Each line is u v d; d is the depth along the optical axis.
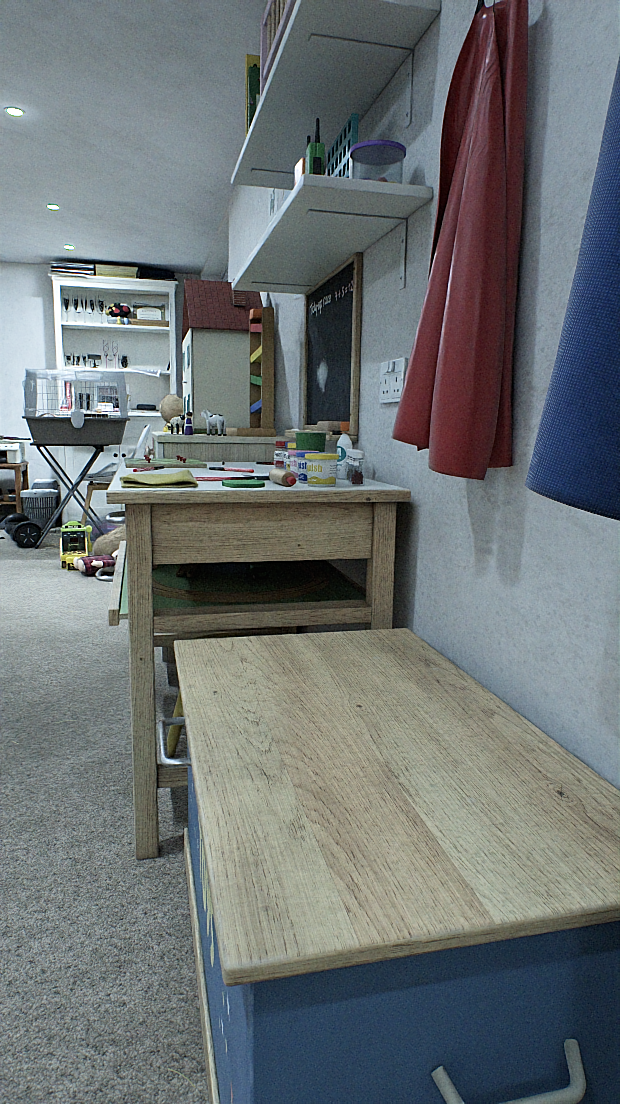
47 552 4.636
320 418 2.081
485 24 0.969
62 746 1.864
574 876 0.609
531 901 0.575
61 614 3.146
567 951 0.581
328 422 1.796
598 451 0.591
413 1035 0.558
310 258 1.748
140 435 5.759
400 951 0.532
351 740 0.866
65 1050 0.962
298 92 1.532
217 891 0.581
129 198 4.043
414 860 0.627
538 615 0.971
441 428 0.998
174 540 1.306
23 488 5.919
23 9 2.209
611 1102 0.622
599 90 0.817
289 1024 0.529
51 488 5.749
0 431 5.904
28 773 1.718
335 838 0.659
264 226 2.965
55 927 1.196
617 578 0.807
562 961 0.581
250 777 0.770
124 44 2.402
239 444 2.281
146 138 3.189
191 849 1.231
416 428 1.063
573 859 0.633
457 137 1.033
